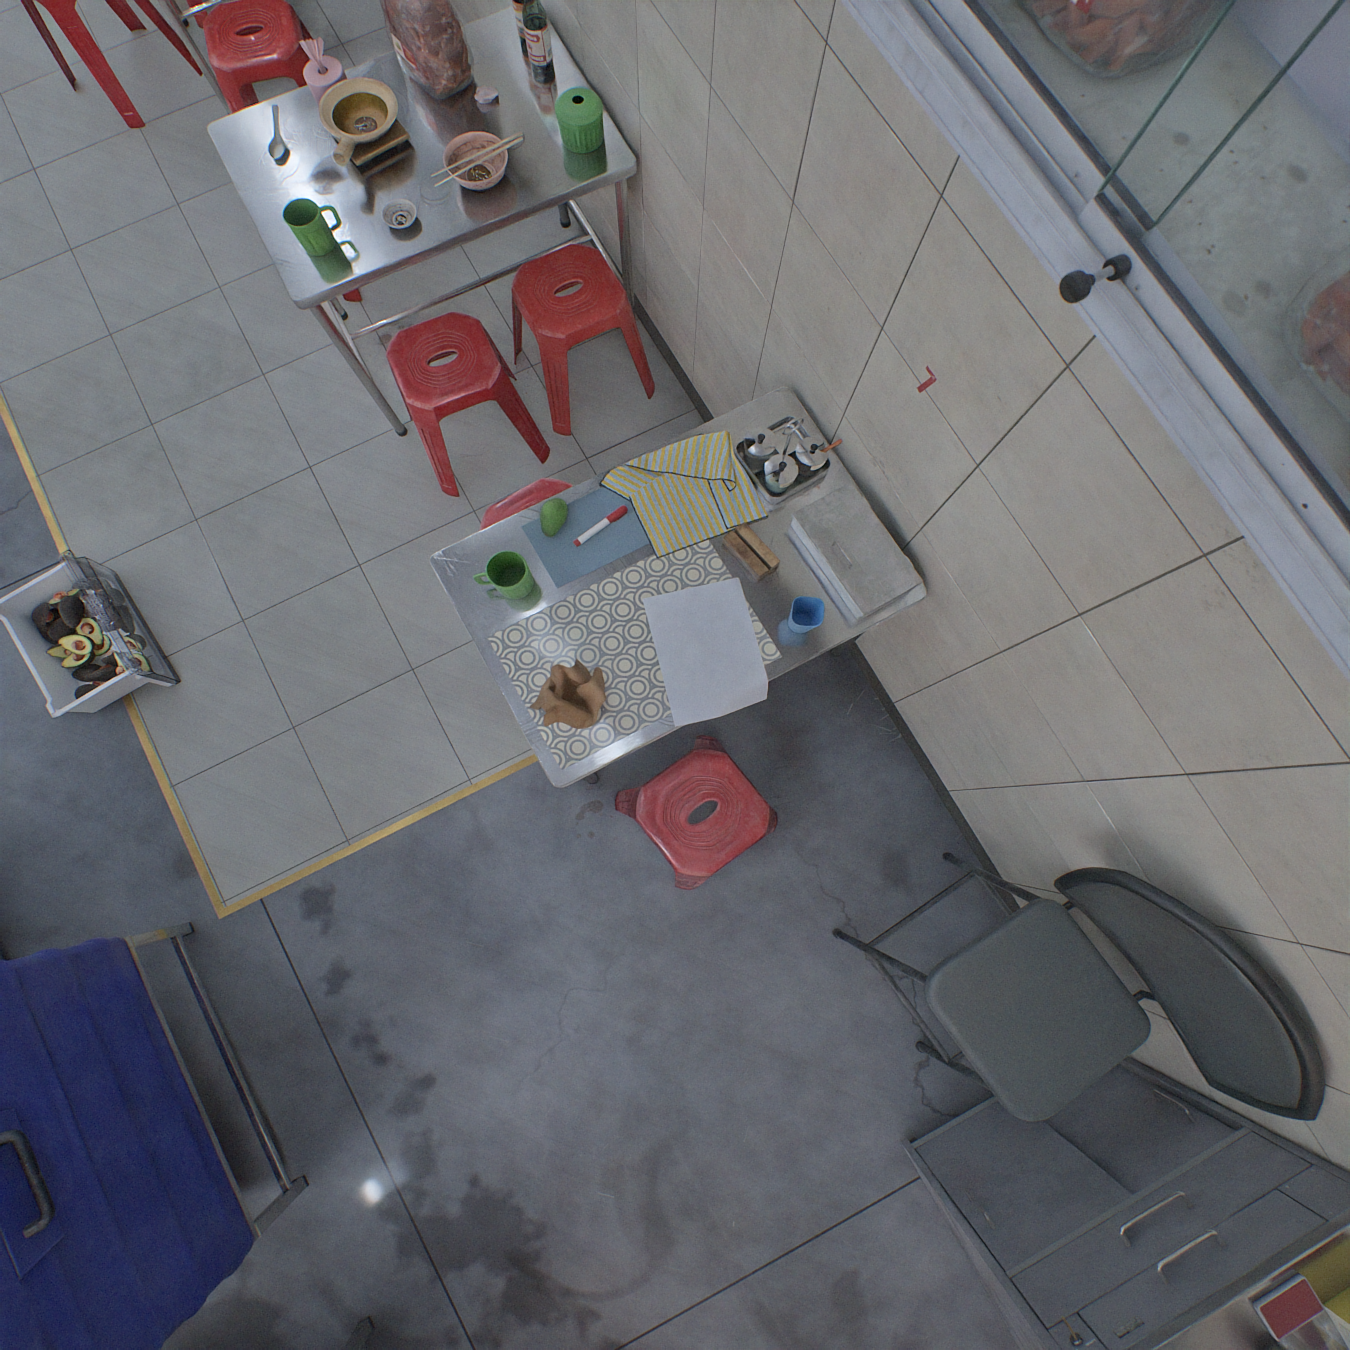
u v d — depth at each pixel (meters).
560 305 2.148
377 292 2.651
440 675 2.402
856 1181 2.142
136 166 2.742
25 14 2.870
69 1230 1.412
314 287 1.814
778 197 1.429
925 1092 2.188
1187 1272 1.301
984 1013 1.581
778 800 2.340
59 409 2.560
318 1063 2.186
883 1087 2.190
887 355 1.374
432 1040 2.202
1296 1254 1.229
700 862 1.867
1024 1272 1.478
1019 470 1.203
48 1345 1.266
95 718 2.366
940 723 2.039
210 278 2.658
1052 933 1.612
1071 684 1.375
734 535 1.671
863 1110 2.177
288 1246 2.096
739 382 2.100
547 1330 2.064
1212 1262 1.295
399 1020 2.211
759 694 1.662
